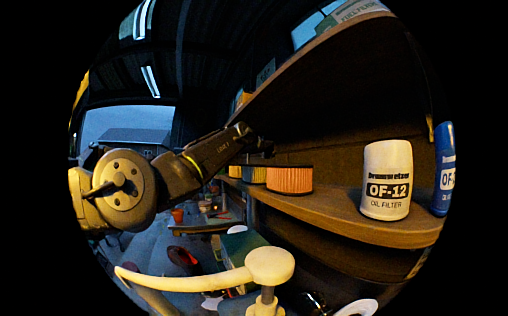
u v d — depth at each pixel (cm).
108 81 91.3
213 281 5.3
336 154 36.2
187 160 16.2
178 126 259.0
